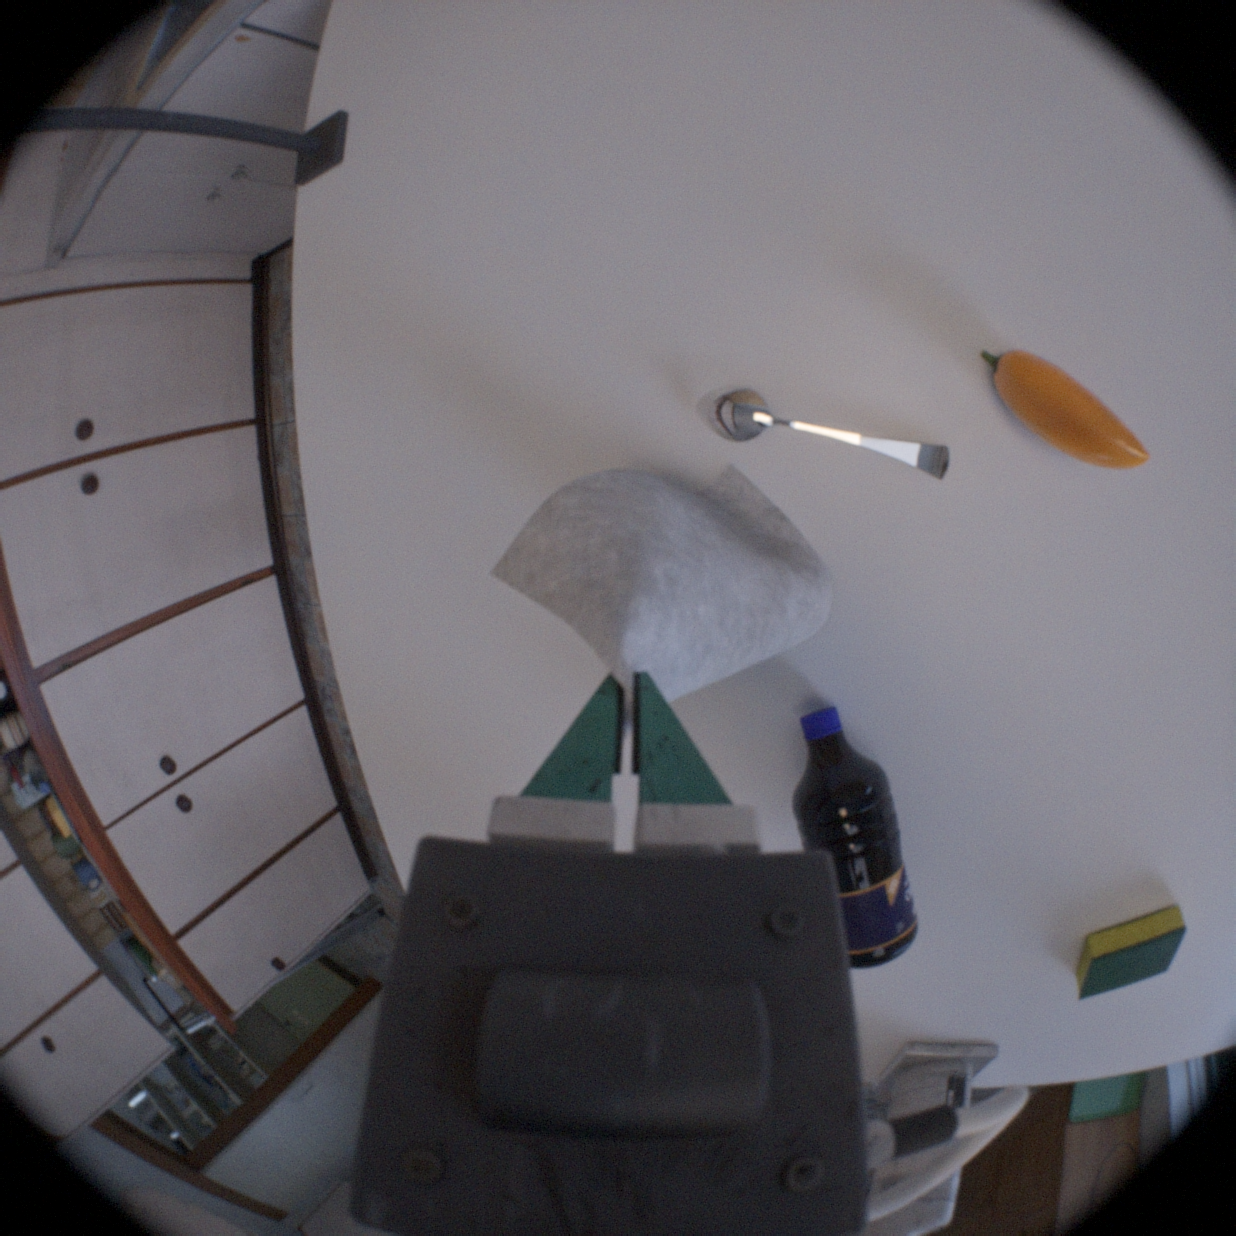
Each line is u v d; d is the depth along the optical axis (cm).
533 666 40.1
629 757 39.4
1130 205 12.9
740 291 25.7
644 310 28.1
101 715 101.1
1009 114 14.2
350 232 33.4
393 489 40.0
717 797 11.8
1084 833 26.3
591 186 26.1
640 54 20.9
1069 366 19.3
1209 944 20.9
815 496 28.2
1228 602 17.5
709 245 25.2
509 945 8.0
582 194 26.5
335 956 311.7
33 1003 62.0
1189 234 11.2
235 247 103.1
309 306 37.5
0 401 59.8
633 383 30.0
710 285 26.1
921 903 33.5
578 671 38.6
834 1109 5.6
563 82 23.4
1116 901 25.9
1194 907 21.9
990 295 20.0
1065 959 29.1
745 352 26.9
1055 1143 79.9
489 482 36.2
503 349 32.4
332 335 37.5
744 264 25.0
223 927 135.9
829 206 21.7
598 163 25.3
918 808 31.4
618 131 24.0
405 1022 6.7
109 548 100.4
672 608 17.4
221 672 140.0
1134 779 23.6
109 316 82.2
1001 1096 5.8
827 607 28.8
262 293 129.9
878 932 25.8
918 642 28.3
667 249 26.2
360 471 40.8
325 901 182.6
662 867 9.3
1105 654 23.0
